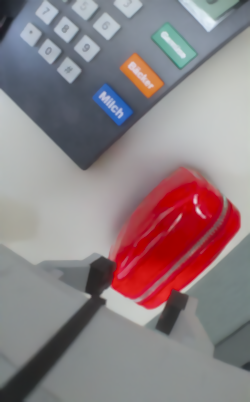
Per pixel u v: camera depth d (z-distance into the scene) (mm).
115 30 133
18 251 251
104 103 163
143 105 161
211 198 140
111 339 64
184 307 102
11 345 53
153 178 214
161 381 53
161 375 55
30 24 140
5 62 163
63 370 50
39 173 217
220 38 124
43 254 250
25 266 87
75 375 50
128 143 203
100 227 235
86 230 237
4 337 54
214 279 1150
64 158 210
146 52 141
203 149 202
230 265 1115
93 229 236
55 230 238
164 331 106
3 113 196
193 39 129
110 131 177
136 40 138
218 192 147
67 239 242
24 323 61
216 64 174
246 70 173
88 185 219
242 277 1142
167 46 132
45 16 135
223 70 175
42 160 212
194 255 150
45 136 203
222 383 54
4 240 246
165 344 67
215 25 119
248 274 1134
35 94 174
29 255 252
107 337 65
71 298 77
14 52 157
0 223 239
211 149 202
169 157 206
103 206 226
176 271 155
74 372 51
